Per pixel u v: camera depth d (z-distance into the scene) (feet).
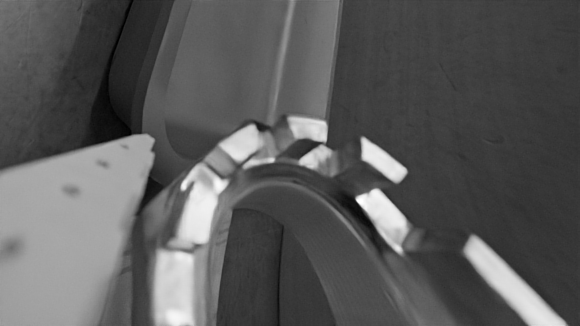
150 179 0.416
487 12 0.697
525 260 0.587
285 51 0.698
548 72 0.634
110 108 0.366
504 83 0.645
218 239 0.534
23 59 0.291
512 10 0.683
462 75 0.674
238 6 0.570
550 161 0.602
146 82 0.256
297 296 0.691
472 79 0.665
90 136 0.346
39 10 0.302
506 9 0.687
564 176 0.595
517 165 0.609
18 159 0.288
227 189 0.176
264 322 0.656
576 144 0.601
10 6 0.282
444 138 0.651
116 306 0.373
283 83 0.675
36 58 0.300
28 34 0.294
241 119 0.577
